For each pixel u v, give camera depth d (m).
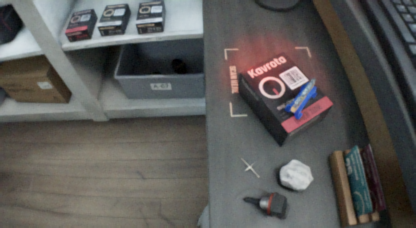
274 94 0.362
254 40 0.487
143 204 1.076
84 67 1.112
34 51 0.865
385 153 0.347
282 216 0.308
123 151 1.214
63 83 1.208
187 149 1.199
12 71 1.113
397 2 0.320
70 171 1.173
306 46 0.472
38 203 1.090
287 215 0.312
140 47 1.330
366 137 0.365
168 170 1.151
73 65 0.954
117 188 1.119
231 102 0.417
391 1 0.325
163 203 1.074
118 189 1.117
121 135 1.261
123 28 0.843
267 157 0.364
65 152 1.229
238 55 0.468
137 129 1.272
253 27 0.506
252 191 0.340
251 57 0.464
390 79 0.278
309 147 0.366
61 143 1.259
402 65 0.264
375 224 0.295
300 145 0.369
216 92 0.429
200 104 1.204
